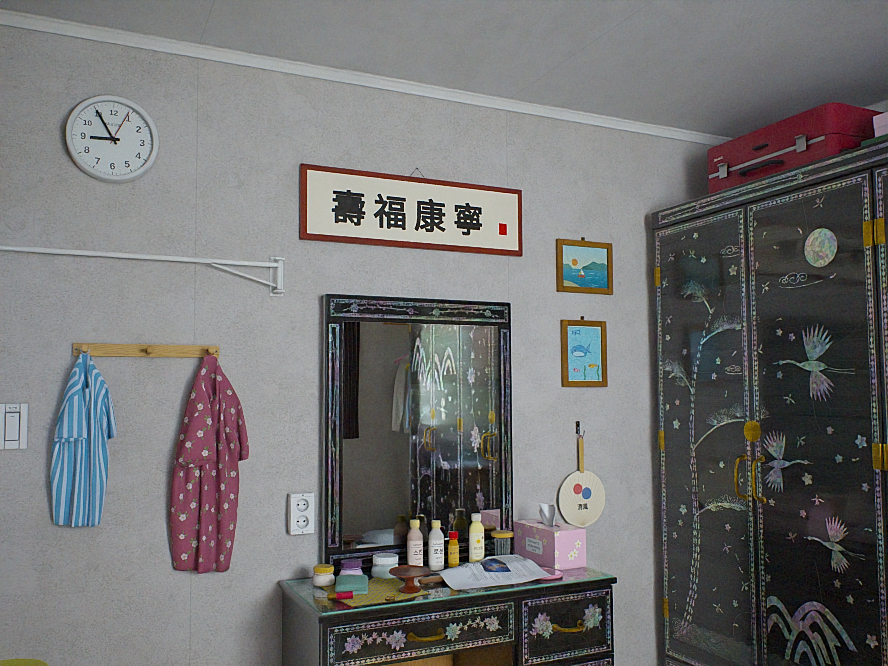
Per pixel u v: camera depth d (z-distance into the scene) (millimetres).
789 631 2362
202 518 2199
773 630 2416
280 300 2400
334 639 1969
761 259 2489
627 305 2968
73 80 2188
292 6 2099
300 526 2361
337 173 2485
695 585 2722
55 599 2091
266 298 2382
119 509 2171
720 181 2873
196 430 2182
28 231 2117
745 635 2516
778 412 2416
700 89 2697
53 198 2148
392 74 2552
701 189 3164
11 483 2063
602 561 2848
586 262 2889
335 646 1969
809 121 2526
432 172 2650
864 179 2168
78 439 2073
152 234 2253
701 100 2800
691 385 2761
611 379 2915
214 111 2350
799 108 2886
